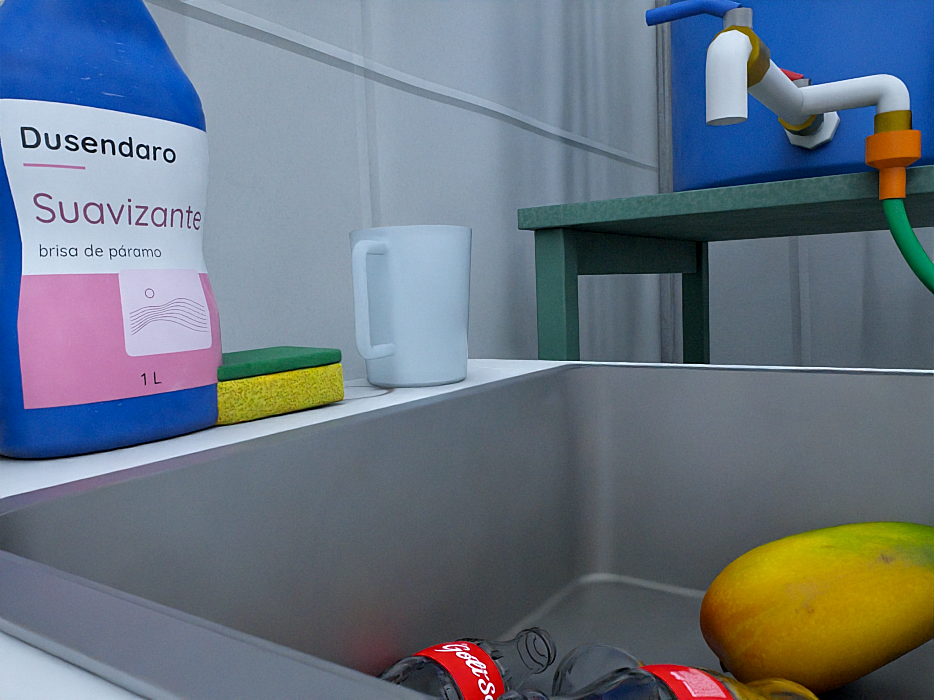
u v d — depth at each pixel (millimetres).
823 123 691
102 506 259
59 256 325
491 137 889
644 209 715
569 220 760
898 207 575
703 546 536
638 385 552
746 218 765
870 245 1200
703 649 464
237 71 582
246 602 312
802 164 715
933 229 1150
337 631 357
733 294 1327
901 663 439
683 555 545
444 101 808
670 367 549
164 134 357
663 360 1388
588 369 566
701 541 537
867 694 408
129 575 268
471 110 852
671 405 540
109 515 261
